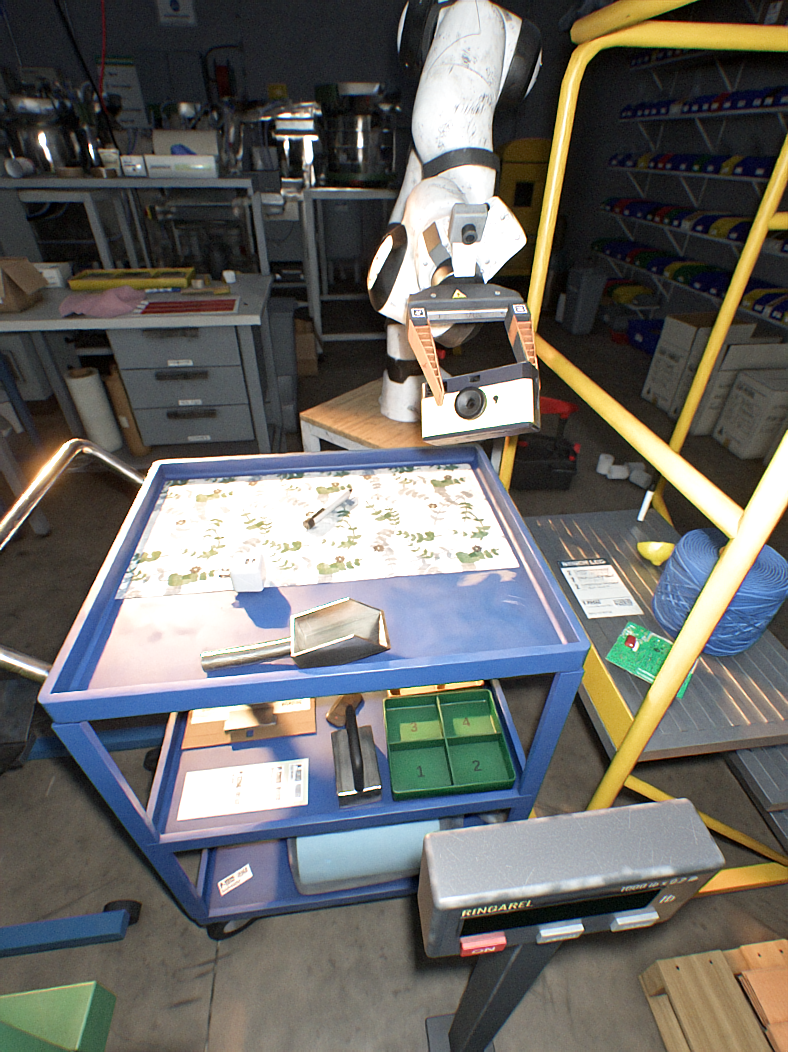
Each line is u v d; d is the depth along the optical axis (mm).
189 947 1073
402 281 675
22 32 4863
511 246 589
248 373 1858
